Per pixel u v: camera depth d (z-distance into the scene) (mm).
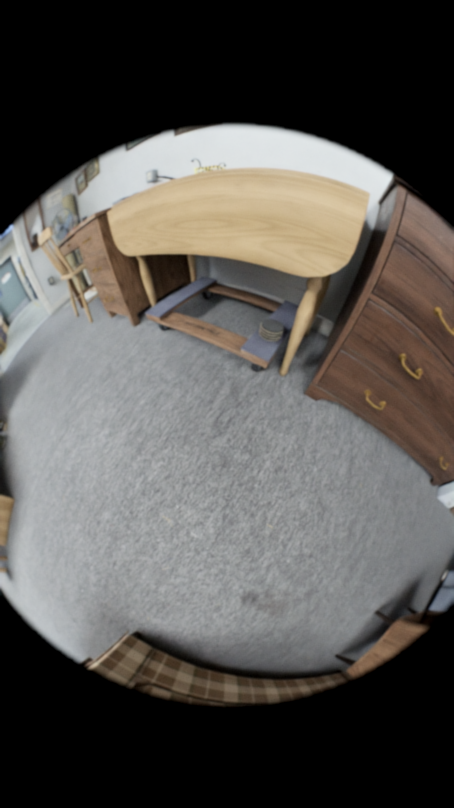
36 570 259
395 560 381
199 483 567
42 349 916
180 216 278
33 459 543
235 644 275
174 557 454
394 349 333
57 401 691
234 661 211
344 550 450
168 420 659
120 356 805
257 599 388
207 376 746
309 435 642
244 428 651
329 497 543
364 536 464
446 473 394
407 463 578
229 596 395
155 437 630
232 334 697
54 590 243
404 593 254
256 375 752
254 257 336
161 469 582
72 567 358
